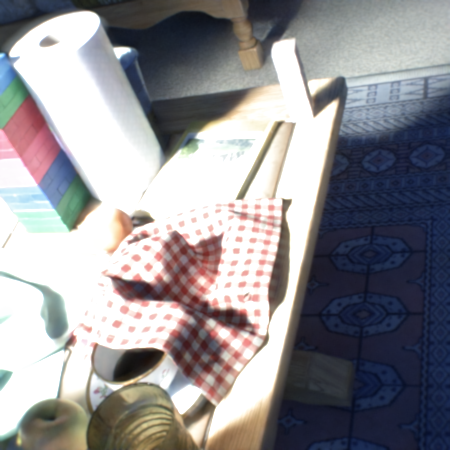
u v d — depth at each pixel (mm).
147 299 764
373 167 1722
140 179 978
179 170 981
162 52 2527
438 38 2040
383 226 1572
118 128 922
